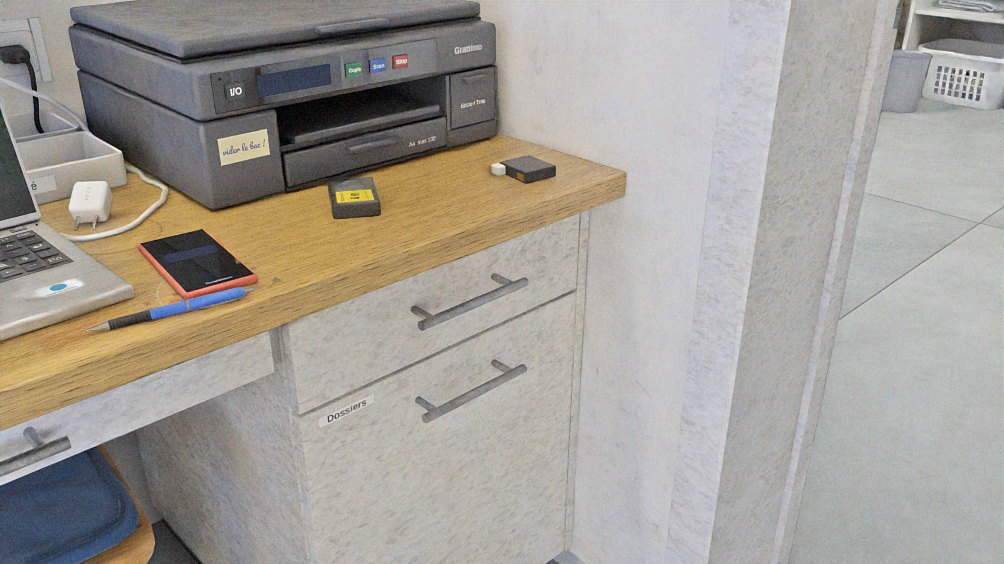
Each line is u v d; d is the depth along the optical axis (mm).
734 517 1208
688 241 1062
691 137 1012
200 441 1207
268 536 1117
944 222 2904
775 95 904
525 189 1036
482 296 1012
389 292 960
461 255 935
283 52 966
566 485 1361
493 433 1181
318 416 947
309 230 918
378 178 1070
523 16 1152
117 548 892
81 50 1107
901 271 2553
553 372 1234
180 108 932
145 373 717
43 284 764
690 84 991
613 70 1067
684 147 1024
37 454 692
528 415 1225
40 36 1182
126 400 779
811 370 1211
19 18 1164
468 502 1193
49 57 1206
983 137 3812
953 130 3911
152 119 1001
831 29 938
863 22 986
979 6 4167
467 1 1163
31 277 777
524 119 1211
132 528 900
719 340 1057
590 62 1091
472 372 1107
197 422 1191
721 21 937
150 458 1438
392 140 1076
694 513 1182
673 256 1087
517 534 1308
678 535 1219
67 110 1130
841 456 1754
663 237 1090
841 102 1014
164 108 971
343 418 975
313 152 1017
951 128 3941
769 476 1251
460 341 1080
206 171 935
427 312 978
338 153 1042
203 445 1203
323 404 954
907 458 1748
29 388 653
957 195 3142
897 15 1041
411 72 1080
